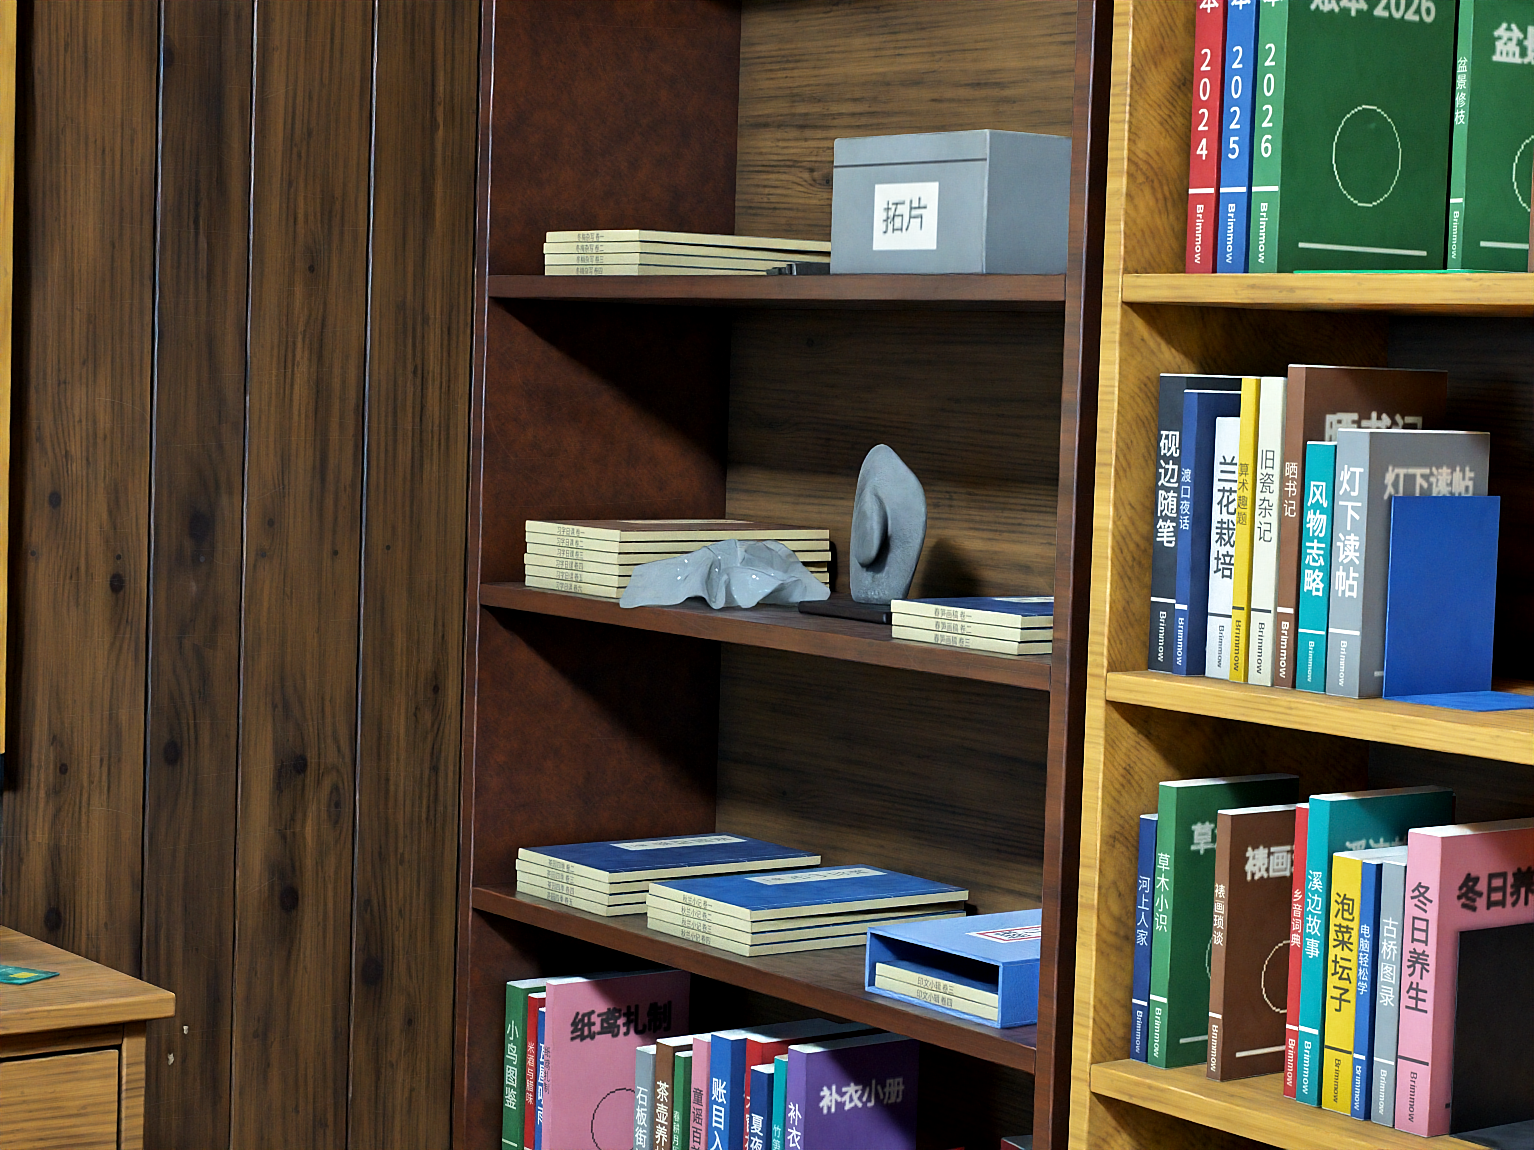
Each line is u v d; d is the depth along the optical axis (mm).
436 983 3436
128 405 3163
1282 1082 2440
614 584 3041
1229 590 2425
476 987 3226
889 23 3140
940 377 3086
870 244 2723
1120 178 2438
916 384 3116
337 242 3294
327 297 3292
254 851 3289
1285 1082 2389
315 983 3345
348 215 3299
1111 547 2455
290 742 3305
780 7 3281
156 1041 3235
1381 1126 2307
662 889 2987
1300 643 2361
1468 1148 2249
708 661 3373
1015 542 3003
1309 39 2387
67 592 3138
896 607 2700
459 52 3365
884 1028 2686
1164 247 2465
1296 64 2381
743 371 3342
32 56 3074
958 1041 2609
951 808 3084
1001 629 2594
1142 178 2445
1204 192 2443
